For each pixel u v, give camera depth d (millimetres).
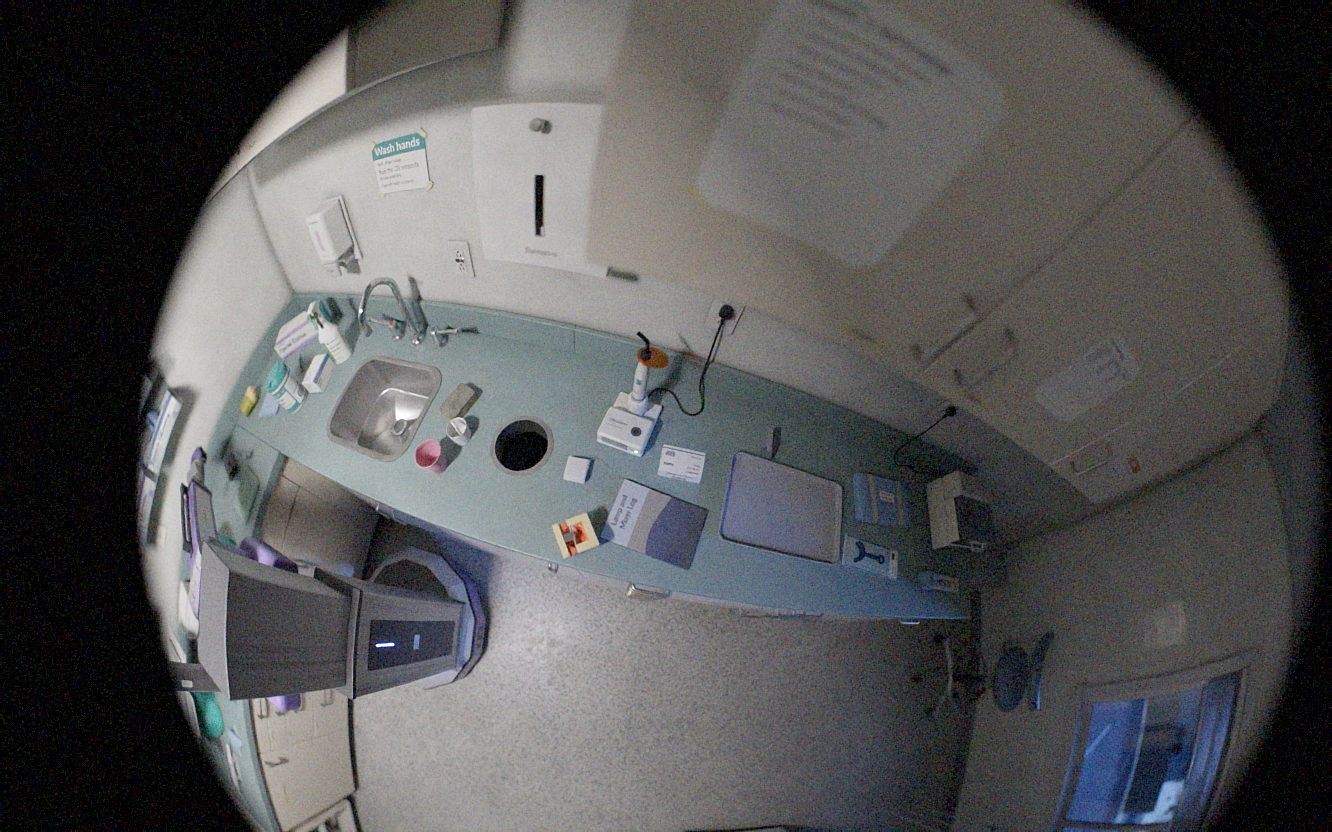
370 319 591
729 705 1428
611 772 1130
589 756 1132
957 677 1680
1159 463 391
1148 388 264
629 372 913
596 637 1366
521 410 772
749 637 1588
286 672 160
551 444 769
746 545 819
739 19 85
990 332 316
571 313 763
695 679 1432
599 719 1223
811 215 249
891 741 1571
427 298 666
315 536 633
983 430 953
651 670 1388
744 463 920
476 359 771
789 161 203
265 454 374
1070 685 1133
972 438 1005
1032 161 126
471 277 627
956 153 155
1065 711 1078
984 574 1619
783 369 887
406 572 953
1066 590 1416
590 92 276
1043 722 1182
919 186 196
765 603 802
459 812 738
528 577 1357
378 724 754
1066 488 1164
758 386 935
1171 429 297
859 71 115
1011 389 386
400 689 900
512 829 811
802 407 993
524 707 1127
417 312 688
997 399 412
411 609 648
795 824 1227
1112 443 405
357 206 309
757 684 1508
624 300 723
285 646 179
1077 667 1142
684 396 942
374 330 662
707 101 158
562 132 284
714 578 786
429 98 168
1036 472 1104
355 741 627
